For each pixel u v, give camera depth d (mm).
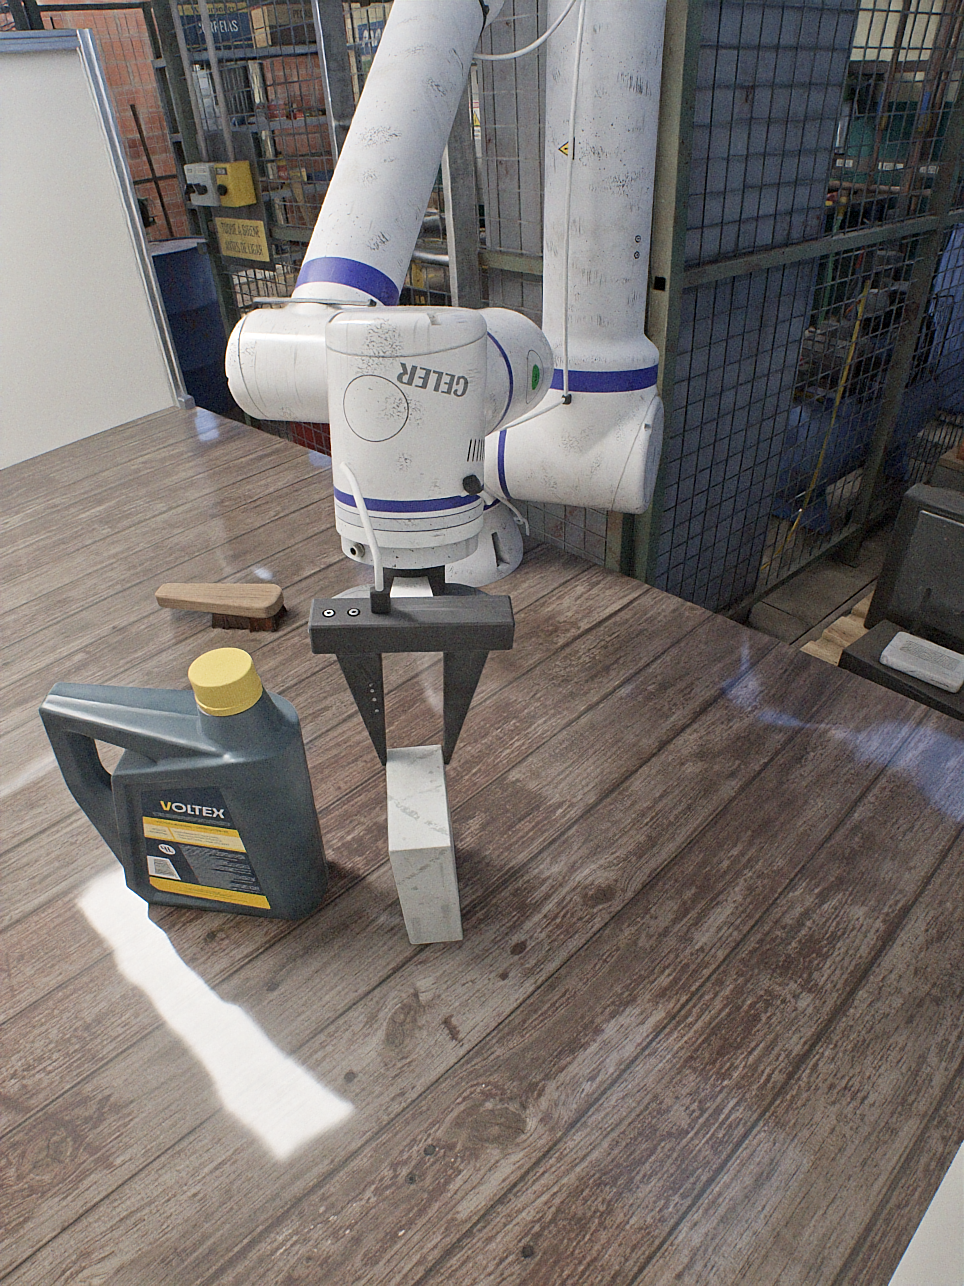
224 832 612
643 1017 603
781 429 1871
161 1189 515
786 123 1287
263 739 562
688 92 1086
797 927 655
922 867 690
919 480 2656
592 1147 526
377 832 773
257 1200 508
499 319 567
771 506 1966
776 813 756
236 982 649
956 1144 501
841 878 690
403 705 919
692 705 887
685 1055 575
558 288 839
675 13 1020
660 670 939
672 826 755
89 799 638
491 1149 530
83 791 632
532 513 1949
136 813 621
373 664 595
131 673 1000
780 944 644
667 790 791
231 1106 563
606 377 859
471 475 497
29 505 1436
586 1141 530
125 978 655
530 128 1358
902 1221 467
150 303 1625
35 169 1363
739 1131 525
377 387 455
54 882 741
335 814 795
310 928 690
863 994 599
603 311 834
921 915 651
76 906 718
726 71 1174
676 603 1045
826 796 768
